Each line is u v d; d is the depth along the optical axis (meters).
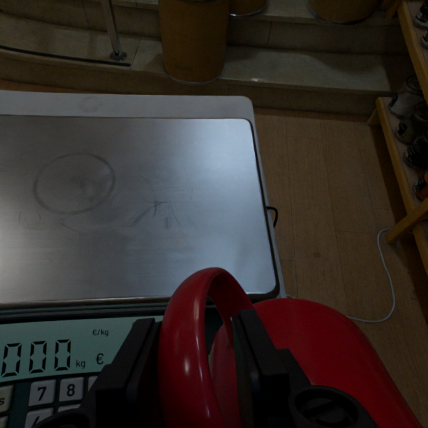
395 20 1.707
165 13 1.429
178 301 0.095
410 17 1.560
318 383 0.101
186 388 0.073
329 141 1.741
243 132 0.384
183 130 0.382
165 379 0.077
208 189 0.337
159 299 0.274
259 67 1.766
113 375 0.064
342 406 0.057
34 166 0.342
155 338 0.086
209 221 0.316
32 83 1.868
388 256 1.386
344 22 1.655
